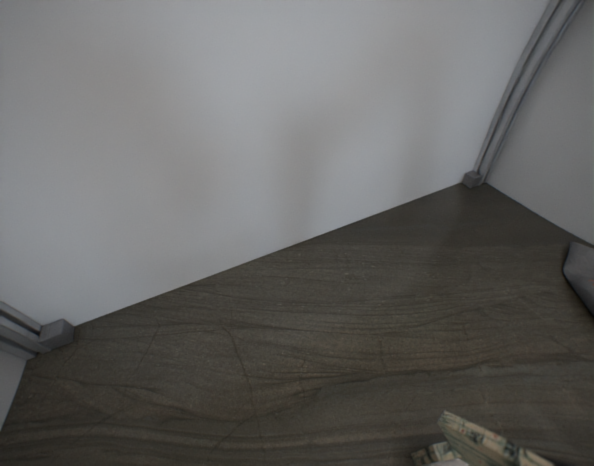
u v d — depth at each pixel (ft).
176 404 1.325
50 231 1.234
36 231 1.204
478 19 1.534
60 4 0.823
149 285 1.740
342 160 1.802
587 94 1.750
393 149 1.939
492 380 1.331
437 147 2.139
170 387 1.388
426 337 1.537
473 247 2.013
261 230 1.881
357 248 2.062
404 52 1.471
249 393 1.367
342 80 1.434
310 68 1.319
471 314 1.617
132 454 1.165
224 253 1.863
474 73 1.800
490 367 1.379
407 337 1.546
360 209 2.202
